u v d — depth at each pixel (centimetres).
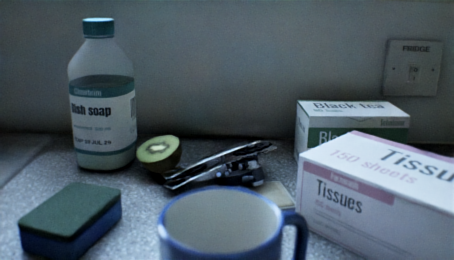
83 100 50.0
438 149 63.4
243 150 52.2
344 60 63.2
